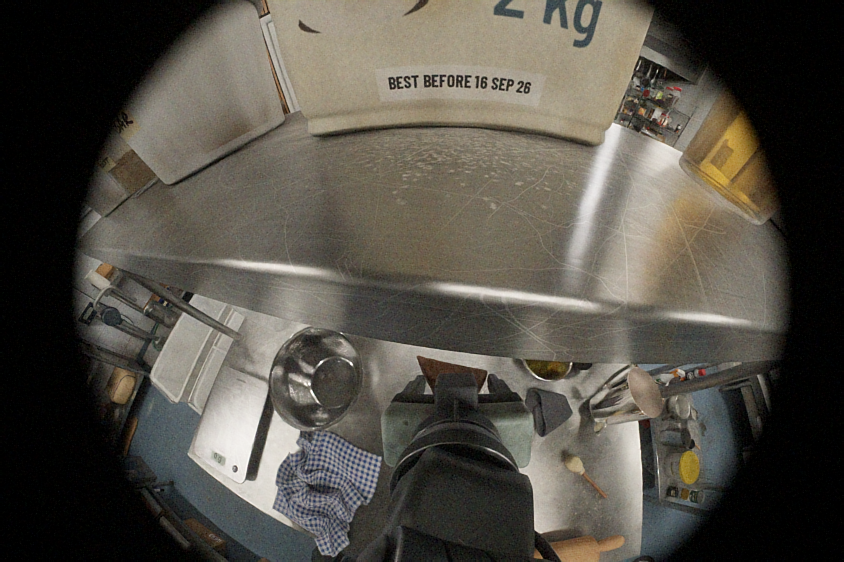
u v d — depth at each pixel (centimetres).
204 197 5.4
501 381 22.4
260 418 35.6
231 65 5.8
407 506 5.1
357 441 36.3
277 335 49.8
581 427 35.6
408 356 47.1
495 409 13.1
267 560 53.9
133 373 92.3
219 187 5.7
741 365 13.6
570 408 37.4
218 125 7.3
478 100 5.7
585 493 27.4
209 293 5.3
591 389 40.1
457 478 6.2
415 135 6.4
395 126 6.9
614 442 32.4
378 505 29.1
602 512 24.3
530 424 11.6
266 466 31.2
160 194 7.7
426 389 42.8
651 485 70.9
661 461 64.3
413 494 5.5
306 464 30.5
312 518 25.7
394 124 6.7
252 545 57.8
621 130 11.4
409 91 5.5
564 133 6.2
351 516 26.6
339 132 7.0
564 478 30.0
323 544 22.4
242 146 9.4
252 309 5.5
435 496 5.5
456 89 5.4
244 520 66.2
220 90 6.2
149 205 6.9
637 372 29.4
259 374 43.4
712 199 5.5
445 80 5.1
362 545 24.0
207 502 66.4
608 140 8.1
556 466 31.7
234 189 5.2
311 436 35.7
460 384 13.6
